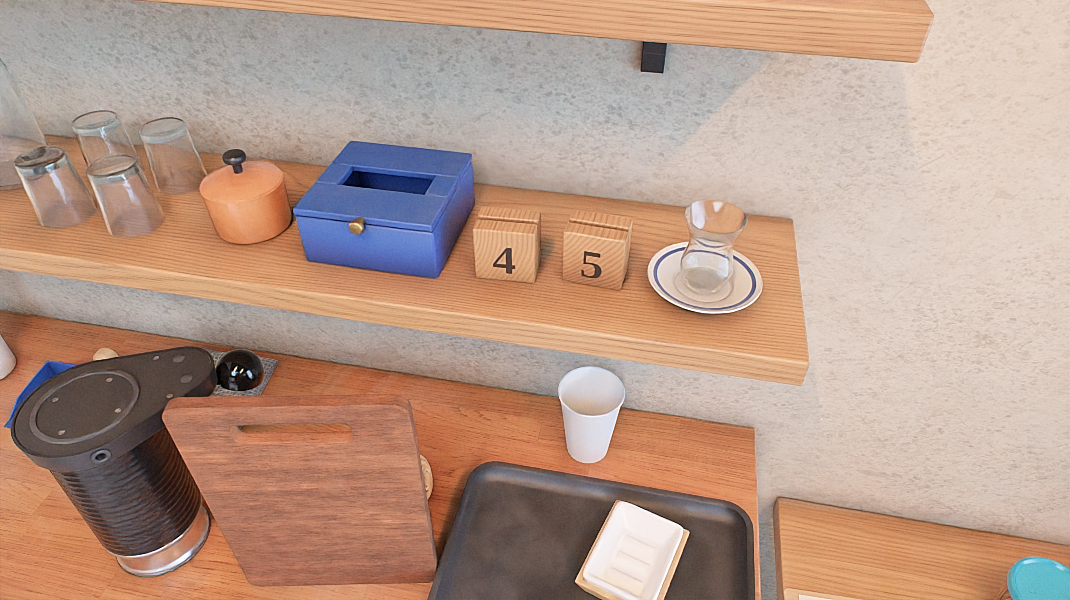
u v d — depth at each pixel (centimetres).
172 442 82.8
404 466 71.7
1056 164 72.3
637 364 102.4
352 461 70.9
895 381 94.9
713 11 46.7
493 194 85.6
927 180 76.2
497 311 69.5
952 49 67.4
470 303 70.4
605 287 72.1
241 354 82.8
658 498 93.2
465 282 72.9
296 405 65.5
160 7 81.2
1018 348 87.6
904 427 99.9
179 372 79.2
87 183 87.0
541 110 79.9
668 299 68.4
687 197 83.3
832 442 104.7
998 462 100.6
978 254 80.5
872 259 83.7
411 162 78.0
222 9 79.9
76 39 86.2
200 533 90.5
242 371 81.9
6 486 97.3
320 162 90.7
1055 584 94.1
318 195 72.8
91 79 89.6
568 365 105.4
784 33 46.7
